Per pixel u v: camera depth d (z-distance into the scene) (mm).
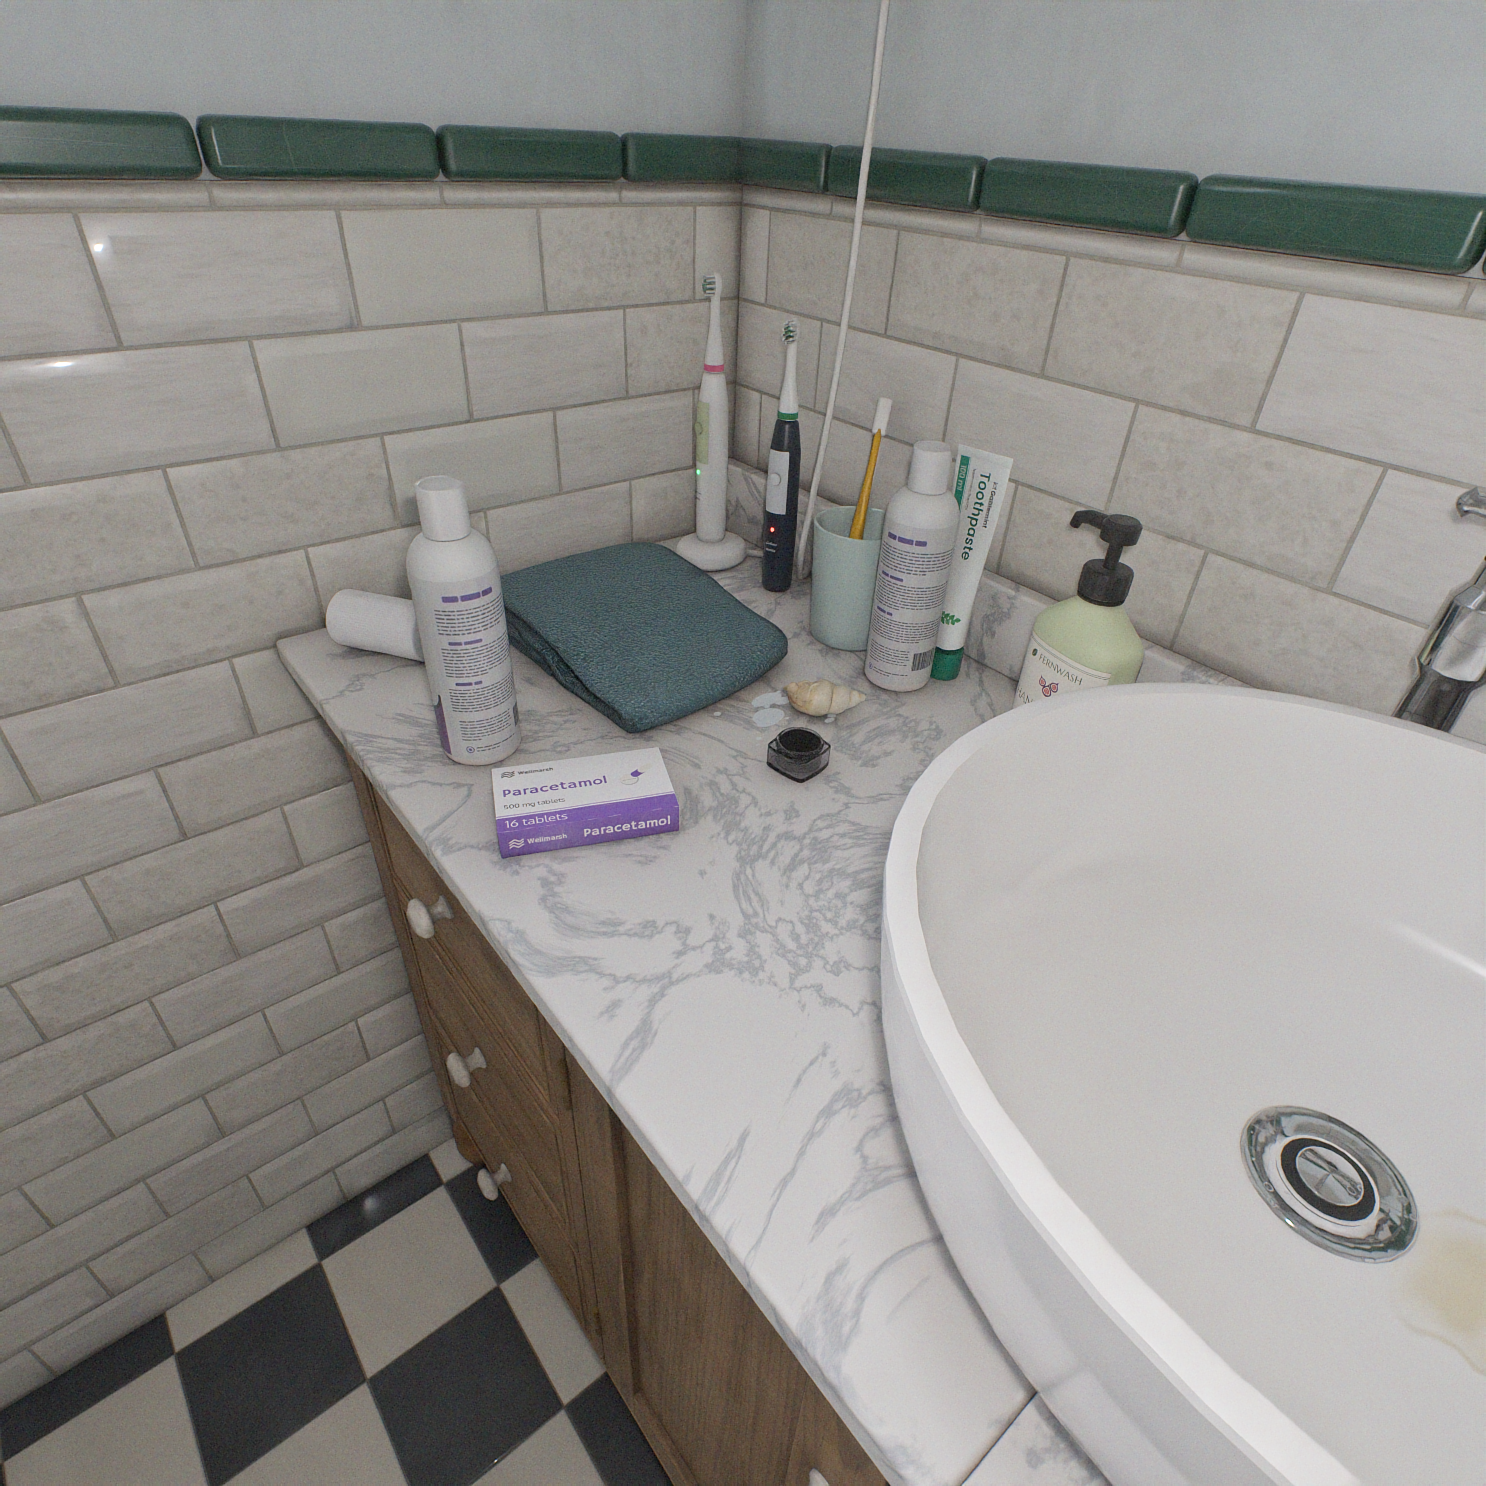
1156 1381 197
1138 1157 349
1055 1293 220
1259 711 427
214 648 673
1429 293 435
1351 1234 328
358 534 705
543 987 432
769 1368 466
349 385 645
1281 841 450
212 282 565
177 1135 871
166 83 515
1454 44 405
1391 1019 408
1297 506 513
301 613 703
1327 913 445
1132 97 515
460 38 595
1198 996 416
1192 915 451
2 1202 785
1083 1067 380
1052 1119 358
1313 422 492
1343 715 417
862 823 544
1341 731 421
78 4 478
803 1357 317
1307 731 426
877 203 667
